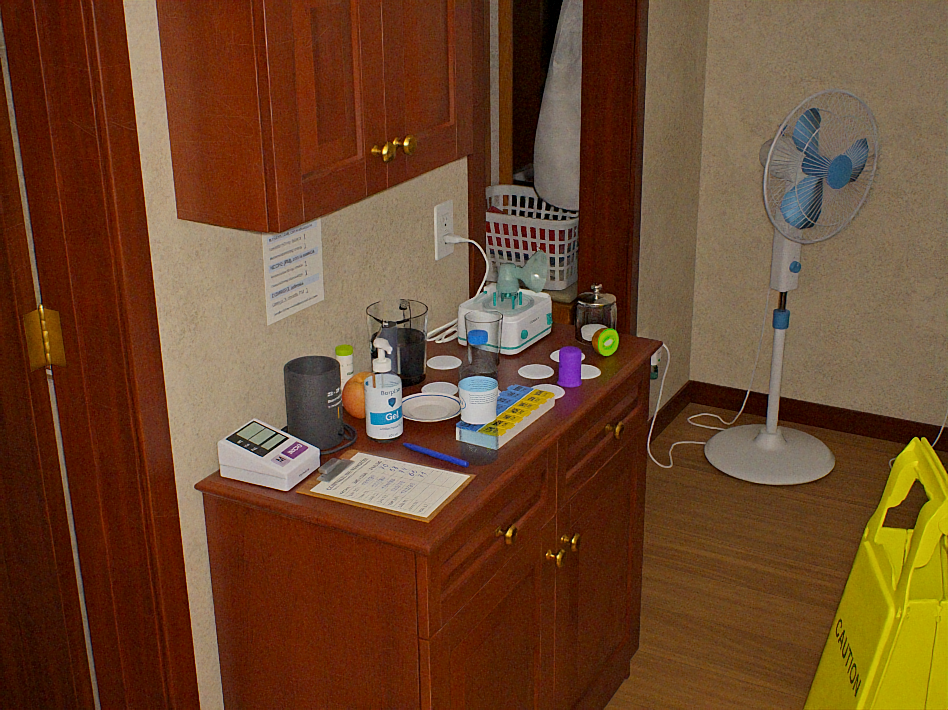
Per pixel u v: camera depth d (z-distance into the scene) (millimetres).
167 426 1950
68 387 1942
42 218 1847
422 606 1901
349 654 2009
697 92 3886
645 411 2620
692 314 4209
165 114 1853
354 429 2188
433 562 1888
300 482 2018
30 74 1748
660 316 3929
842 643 1901
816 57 3745
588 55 3447
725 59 3878
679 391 4199
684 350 4198
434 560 1889
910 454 1827
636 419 2580
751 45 3826
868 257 3865
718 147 3980
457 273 2721
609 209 3567
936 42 3573
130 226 1808
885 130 3718
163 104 1845
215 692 2200
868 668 1765
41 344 1923
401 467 2054
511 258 4138
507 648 2192
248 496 1984
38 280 2000
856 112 3528
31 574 2066
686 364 4242
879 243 3835
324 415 2106
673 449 3977
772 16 3768
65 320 1878
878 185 3780
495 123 4334
